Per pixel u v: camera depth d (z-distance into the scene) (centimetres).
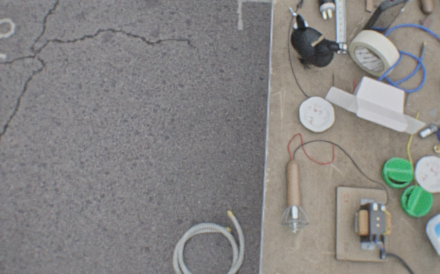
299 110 103.5
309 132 101.8
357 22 111.6
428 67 107.8
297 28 101.2
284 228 94.6
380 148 100.8
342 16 111.8
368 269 91.9
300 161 99.5
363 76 106.6
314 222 95.1
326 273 91.5
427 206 92.3
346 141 101.2
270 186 97.5
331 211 95.9
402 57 108.5
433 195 97.3
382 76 98.9
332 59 99.3
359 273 91.6
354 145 100.9
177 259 159.9
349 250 92.0
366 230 88.4
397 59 99.5
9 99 180.5
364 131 102.1
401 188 97.7
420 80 106.6
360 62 105.7
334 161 99.6
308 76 106.4
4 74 184.1
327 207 96.2
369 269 91.9
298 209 92.9
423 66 106.5
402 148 100.8
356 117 103.2
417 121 95.8
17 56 187.1
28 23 192.4
